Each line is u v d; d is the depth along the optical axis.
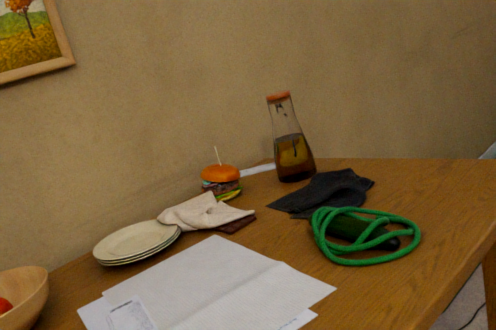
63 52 1.073
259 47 1.519
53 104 1.080
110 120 1.176
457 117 2.544
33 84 1.048
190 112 1.340
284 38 1.598
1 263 1.011
